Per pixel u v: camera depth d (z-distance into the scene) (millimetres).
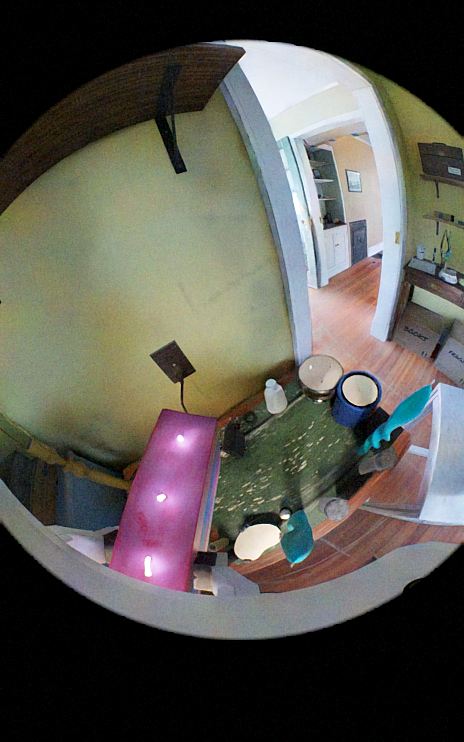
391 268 896
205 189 255
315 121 685
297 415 426
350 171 1530
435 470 170
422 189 496
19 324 171
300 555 57
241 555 167
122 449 465
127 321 313
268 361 583
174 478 61
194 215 276
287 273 416
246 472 348
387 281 983
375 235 2541
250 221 330
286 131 987
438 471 163
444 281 573
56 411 287
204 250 322
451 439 191
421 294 1029
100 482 216
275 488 300
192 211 270
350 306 1789
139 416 437
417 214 678
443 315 874
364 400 292
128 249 251
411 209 658
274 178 278
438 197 419
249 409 485
